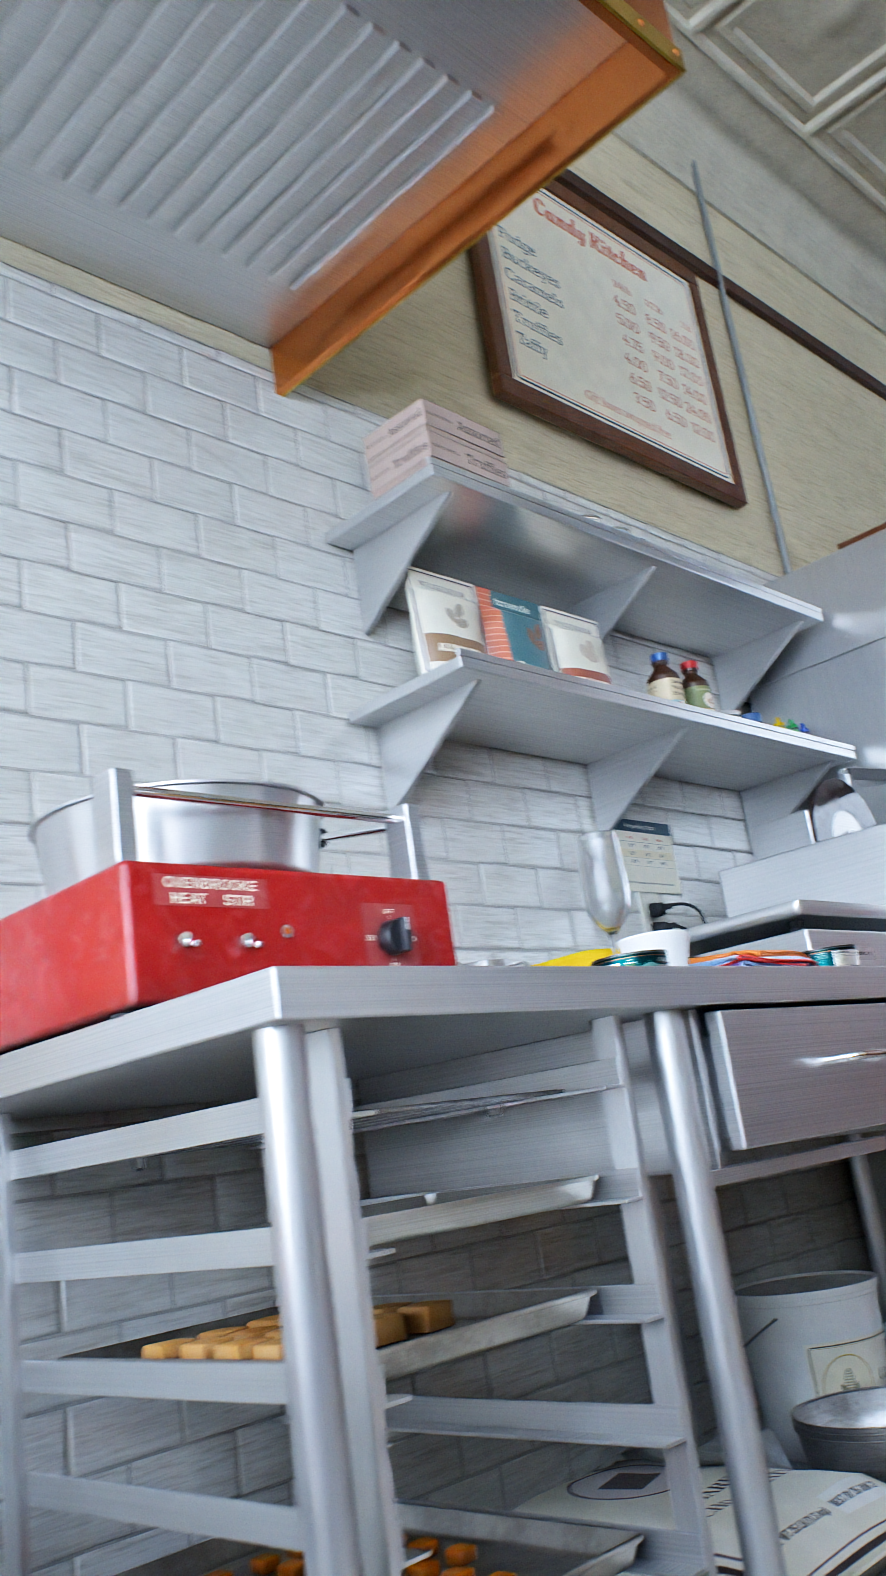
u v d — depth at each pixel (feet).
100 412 6.347
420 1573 3.877
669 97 11.953
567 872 7.885
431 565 7.657
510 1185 4.311
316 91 5.595
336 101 5.702
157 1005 3.362
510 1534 4.140
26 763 5.483
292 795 4.594
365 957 4.369
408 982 3.320
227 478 6.830
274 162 6.005
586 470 9.454
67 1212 5.026
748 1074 4.317
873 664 9.259
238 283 6.778
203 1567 4.337
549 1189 3.886
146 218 6.235
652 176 11.832
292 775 6.530
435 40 5.474
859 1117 4.743
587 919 7.888
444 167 6.132
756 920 6.113
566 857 7.920
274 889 4.178
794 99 12.430
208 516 6.660
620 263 10.533
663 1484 5.199
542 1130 4.732
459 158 6.143
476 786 7.519
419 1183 5.156
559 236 9.933
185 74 5.462
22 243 6.279
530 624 7.678
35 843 4.789
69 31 5.139
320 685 6.867
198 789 4.355
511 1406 4.256
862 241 14.468
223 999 3.155
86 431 6.249
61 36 5.156
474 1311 4.340
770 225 13.402
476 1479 6.041
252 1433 5.303
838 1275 7.037
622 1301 3.984
